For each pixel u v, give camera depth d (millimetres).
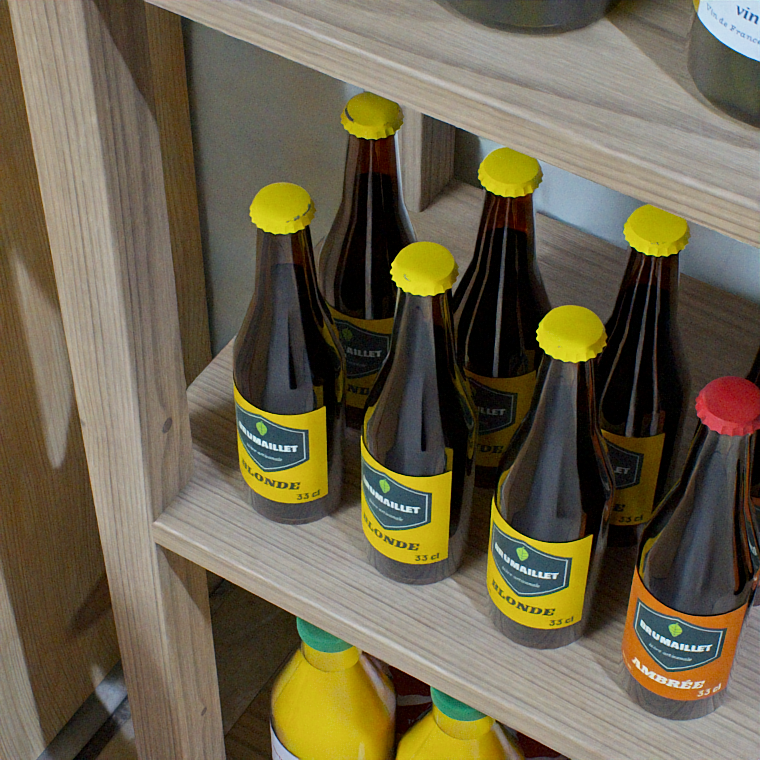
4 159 1231
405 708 1421
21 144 1241
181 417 1094
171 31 1344
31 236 1295
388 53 766
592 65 761
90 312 1003
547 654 1059
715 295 1233
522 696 1042
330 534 1112
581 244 1263
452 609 1078
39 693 1584
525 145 753
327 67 784
